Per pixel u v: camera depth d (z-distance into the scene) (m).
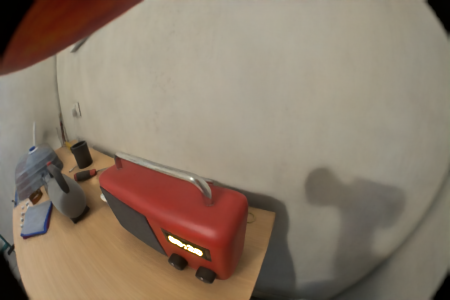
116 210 0.219
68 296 0.089
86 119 0.618
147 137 0.446
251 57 0.249
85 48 0.407
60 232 0.213
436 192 0.150
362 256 0.334
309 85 0.234
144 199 0.175
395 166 0.210
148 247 0.256
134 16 0.276
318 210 0.331
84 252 0.199
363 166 0.247
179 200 0.175
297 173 0.314
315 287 0.507
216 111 0.323
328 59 0.200
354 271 0.376
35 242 0.136
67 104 0.724
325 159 0.277
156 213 0.163
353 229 0.312
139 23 0.284
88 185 0.399
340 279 0.424
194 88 0.318
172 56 0.301
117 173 0.216
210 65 0.283
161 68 0.324
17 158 0.438
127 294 0.158
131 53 0.335
